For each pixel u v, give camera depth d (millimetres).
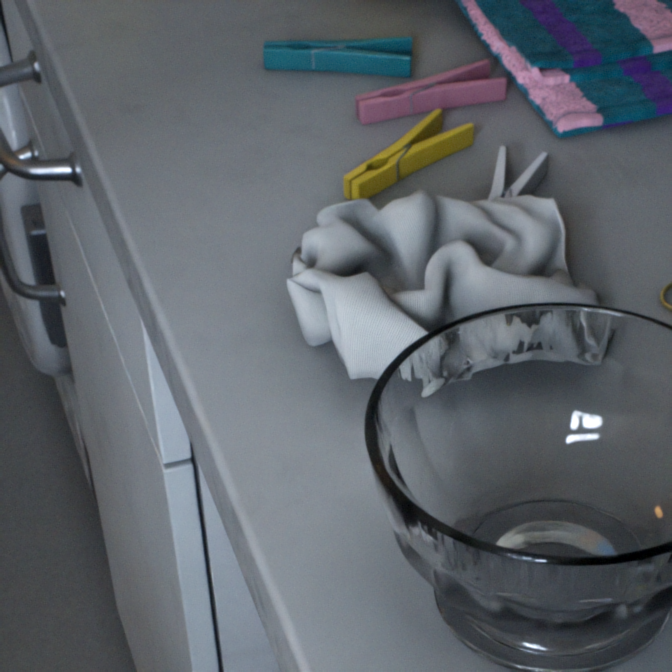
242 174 789
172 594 1104
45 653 1801
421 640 583
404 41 858
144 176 787
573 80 834
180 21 891
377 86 846
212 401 673
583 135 815
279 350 696
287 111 829
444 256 689
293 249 747
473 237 726
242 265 738
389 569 607
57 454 2026
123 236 758
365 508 630
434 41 878
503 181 766
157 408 945
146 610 1343
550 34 852
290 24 890
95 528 1937
